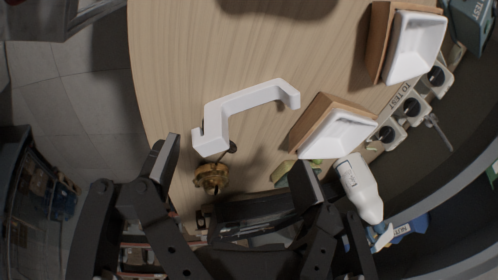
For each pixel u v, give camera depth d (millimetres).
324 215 80
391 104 250
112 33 639
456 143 252
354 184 350
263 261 54
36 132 754
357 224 81
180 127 188
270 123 224
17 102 430
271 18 116
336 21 125
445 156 289
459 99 233
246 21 115
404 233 282
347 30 134
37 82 507
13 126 483
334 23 127
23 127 577
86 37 564
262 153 280
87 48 616
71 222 1373
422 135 374
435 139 327
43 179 932
